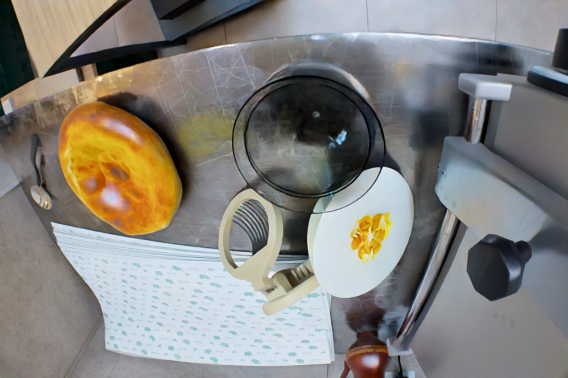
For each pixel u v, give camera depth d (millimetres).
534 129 135
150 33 1022
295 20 939
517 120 150
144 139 268
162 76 263
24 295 402
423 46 211
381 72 232
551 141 122
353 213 233
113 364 523
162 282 461
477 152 174
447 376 252
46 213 456
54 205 430
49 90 734
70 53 402
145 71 261
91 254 473
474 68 211
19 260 409
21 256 417
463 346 227
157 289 481
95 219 419
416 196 297
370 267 260
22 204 439
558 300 91
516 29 766
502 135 168
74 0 317
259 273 260
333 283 237
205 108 277
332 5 888
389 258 273
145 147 269
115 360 536
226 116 279
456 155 187
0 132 354
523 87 138
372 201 242
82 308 583
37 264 462
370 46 221
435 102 237
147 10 964
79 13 330
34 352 378
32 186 403
